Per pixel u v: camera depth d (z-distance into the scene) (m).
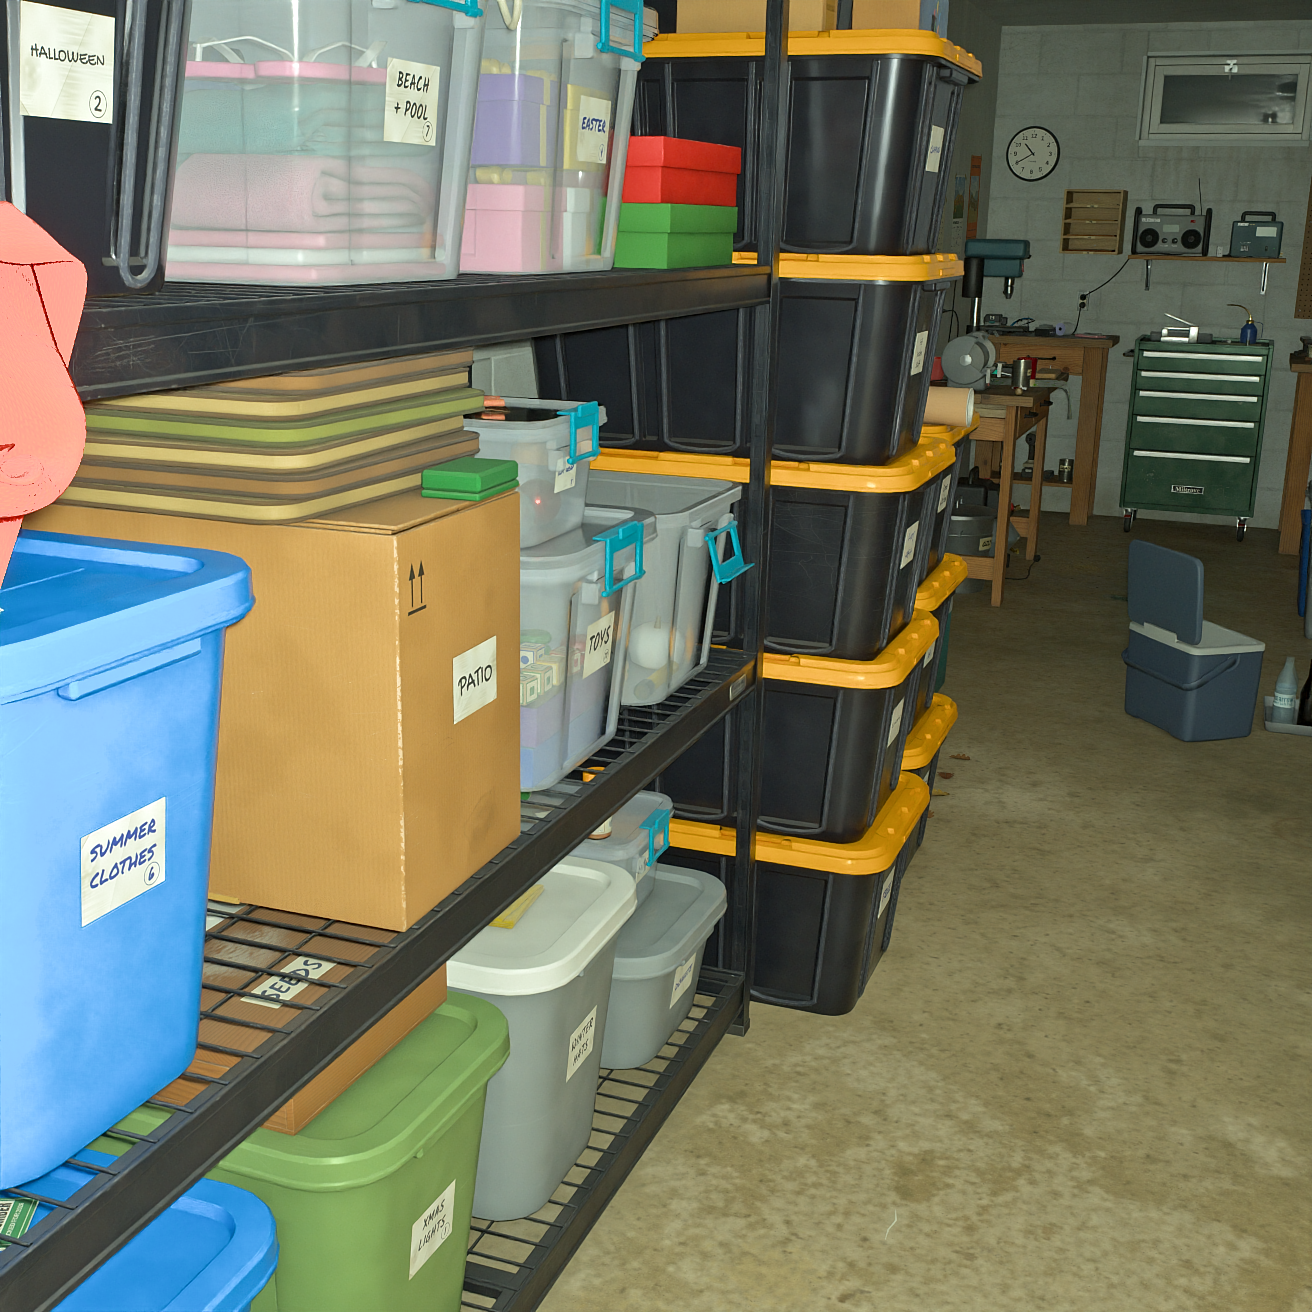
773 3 2.564
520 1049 2.133
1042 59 8.119
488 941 2.175
